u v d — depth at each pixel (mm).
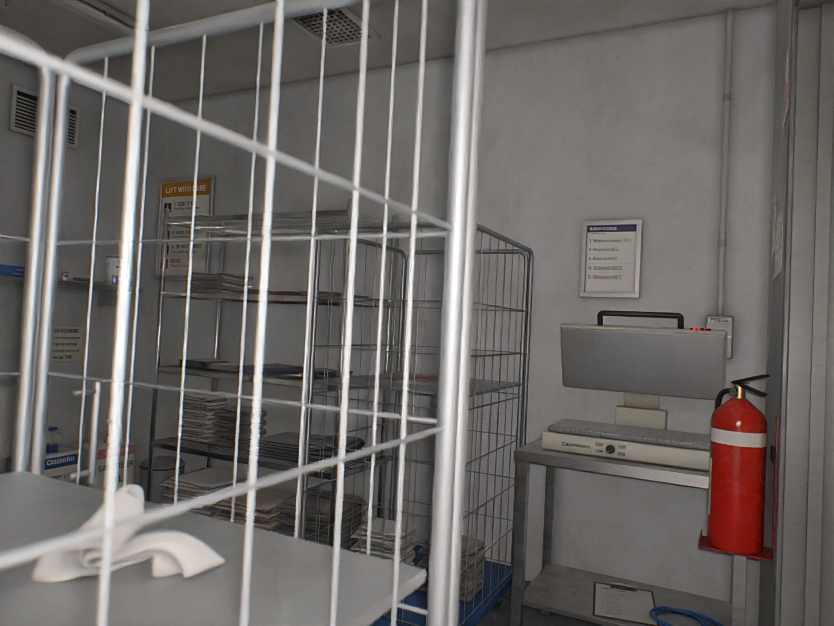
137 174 4162
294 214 2992
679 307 2626
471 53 604
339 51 3167
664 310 2652
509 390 2937
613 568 2688
